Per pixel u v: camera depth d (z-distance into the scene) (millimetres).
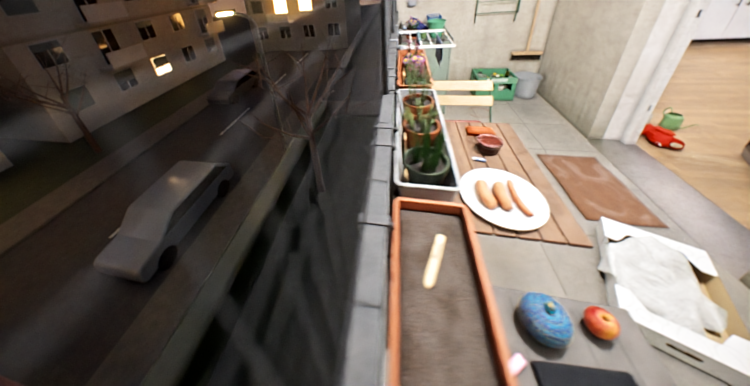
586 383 596
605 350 651
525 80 2756
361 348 347
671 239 1384
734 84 2695
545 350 662
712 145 1960
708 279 1174
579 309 730
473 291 454
